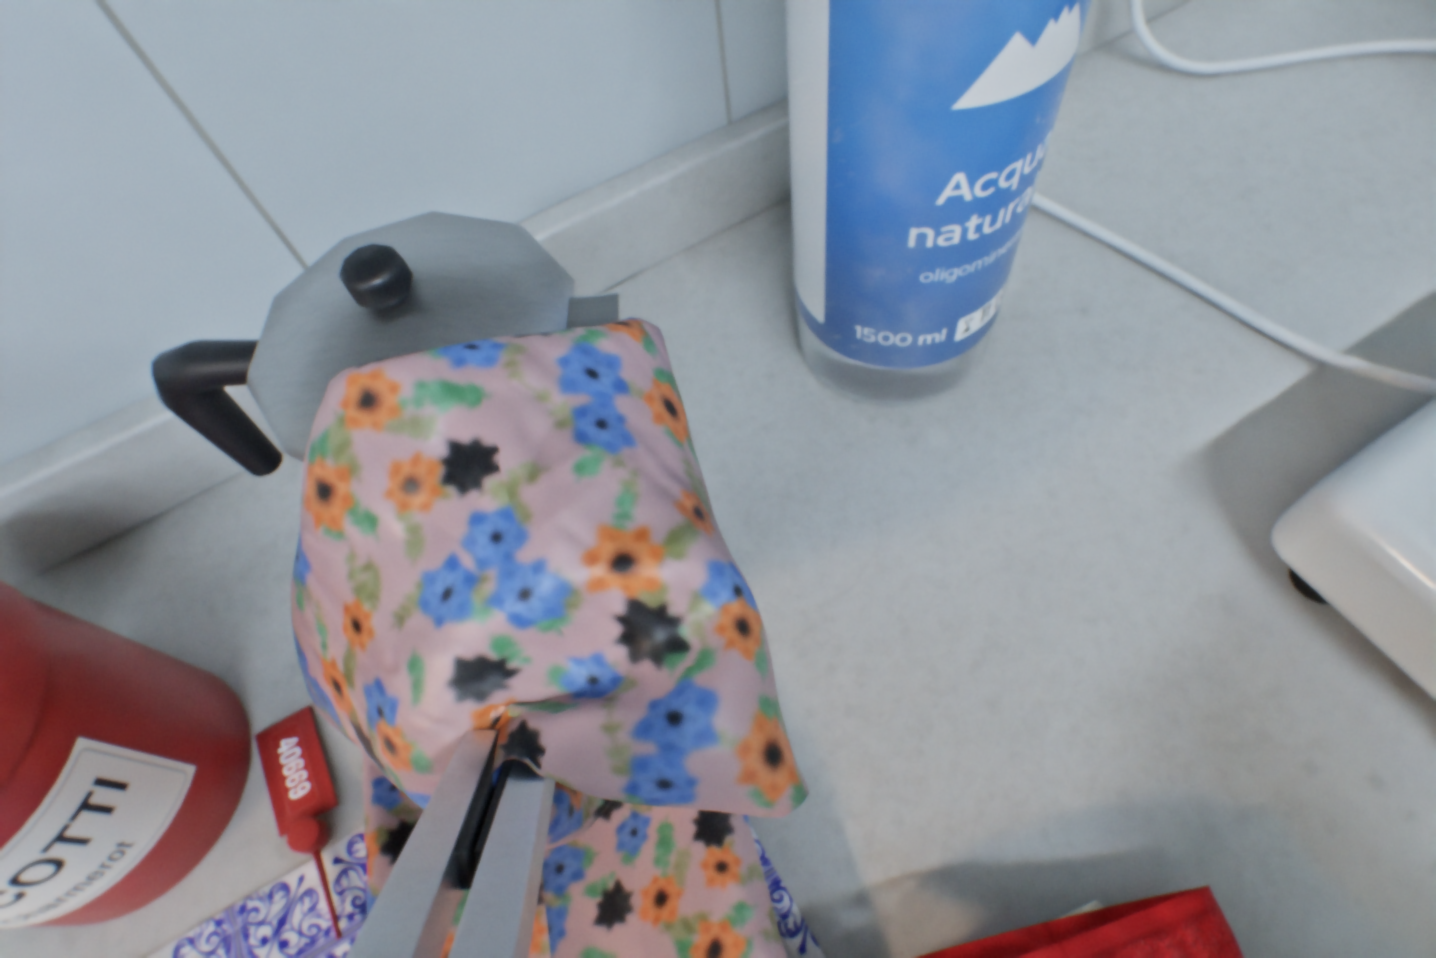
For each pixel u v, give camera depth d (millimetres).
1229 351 360
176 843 267
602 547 163
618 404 181
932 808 275
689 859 254
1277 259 384
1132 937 228
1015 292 385
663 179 371
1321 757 274
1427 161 410
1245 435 338
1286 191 406
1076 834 268
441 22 283
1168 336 366
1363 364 332
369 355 196
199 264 300
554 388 175
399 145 308
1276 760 275
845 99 232
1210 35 473
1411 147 415
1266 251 387
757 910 246
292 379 200
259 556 342
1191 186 412
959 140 232
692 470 187
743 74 370
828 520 332
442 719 168
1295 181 409
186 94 258
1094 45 469
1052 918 256
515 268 214
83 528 339
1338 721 279
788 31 242
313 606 188
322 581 183
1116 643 299
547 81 321
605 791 157
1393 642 265
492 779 155
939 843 269
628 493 168
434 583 168
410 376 171
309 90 276
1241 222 398
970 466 340
